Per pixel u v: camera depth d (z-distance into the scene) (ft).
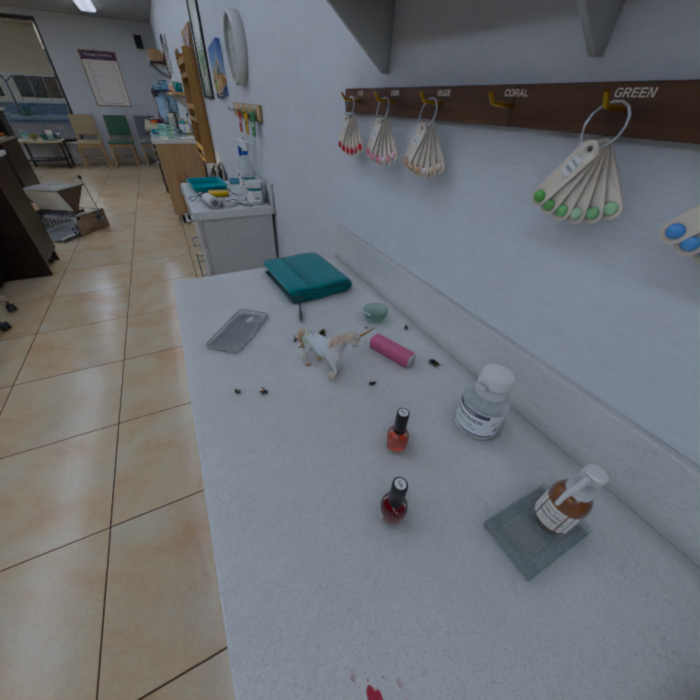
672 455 1.130
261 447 1.469
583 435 1.396
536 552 1.159
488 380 1.374
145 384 5.766
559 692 0.882
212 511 1.235
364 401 1.718
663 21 0.921
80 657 2.959
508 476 1.396
